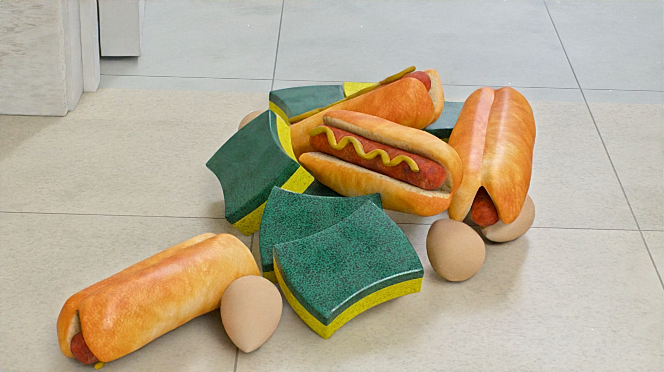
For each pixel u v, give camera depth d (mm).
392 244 946
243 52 1429
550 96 1342
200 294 907
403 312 963
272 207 1000
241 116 1274
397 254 941
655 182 1170
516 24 1536
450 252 983
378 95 1093
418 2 1598
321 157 1060
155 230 1064
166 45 1442
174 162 1178
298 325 944
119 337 866
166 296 889
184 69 1380
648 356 921
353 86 1274
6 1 1212
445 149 979
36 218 1077
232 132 1240
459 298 983
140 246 1040
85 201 1106
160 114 1273
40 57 1235
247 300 901
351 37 1481
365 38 1480
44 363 892
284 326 942
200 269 912
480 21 1542
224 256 929
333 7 1572
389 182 994
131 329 872
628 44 1486
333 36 1482
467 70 1400
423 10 1572
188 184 1140
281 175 1032
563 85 1370
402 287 943
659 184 1166
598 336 942
